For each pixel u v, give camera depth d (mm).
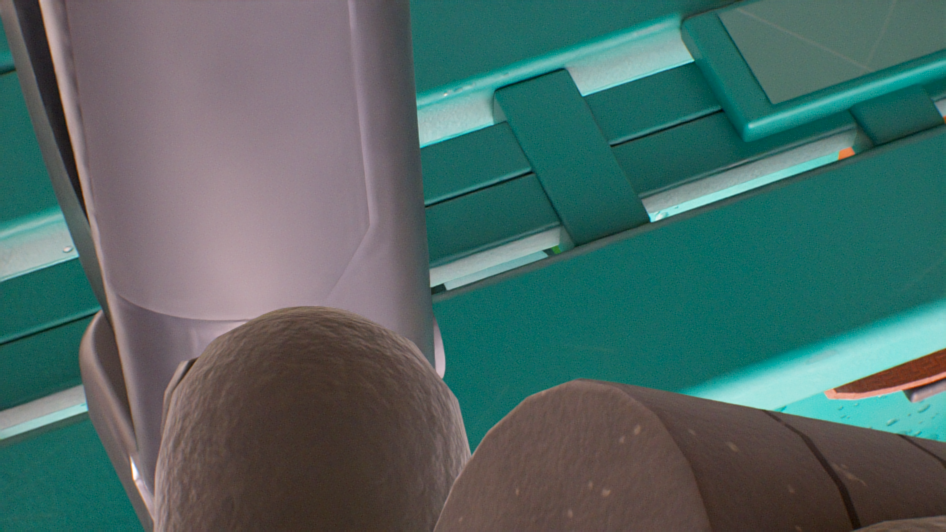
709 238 321
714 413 95
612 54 343
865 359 316
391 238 220
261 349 166
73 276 319
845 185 327
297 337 167
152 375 222
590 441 96
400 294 224
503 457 101
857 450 97
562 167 330
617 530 93
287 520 159
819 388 318
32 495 297
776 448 94
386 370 166
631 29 342
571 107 336
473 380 308
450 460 167
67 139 273
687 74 341
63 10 205
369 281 219
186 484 164
